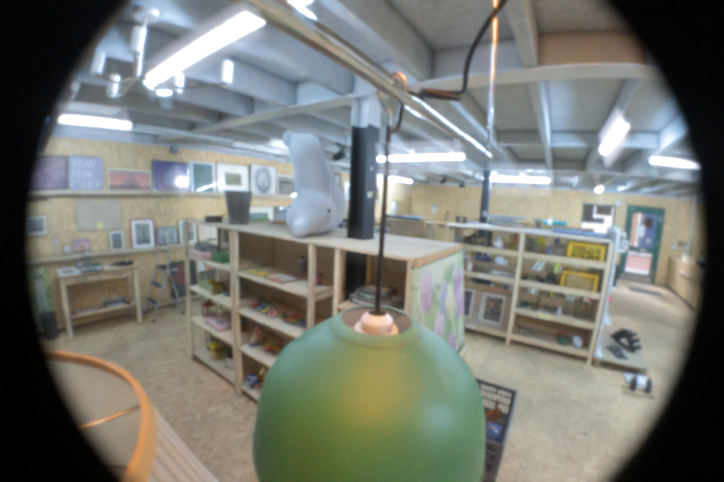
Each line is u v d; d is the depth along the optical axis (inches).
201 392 99.53
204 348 122.54
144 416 4.74
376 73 10.90
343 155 149.72
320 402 10.62
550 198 343.60
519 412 97.91
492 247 159.49
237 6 6.46
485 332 156.08
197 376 108.56
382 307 15.84
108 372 6.21
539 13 47.10
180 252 179.75
